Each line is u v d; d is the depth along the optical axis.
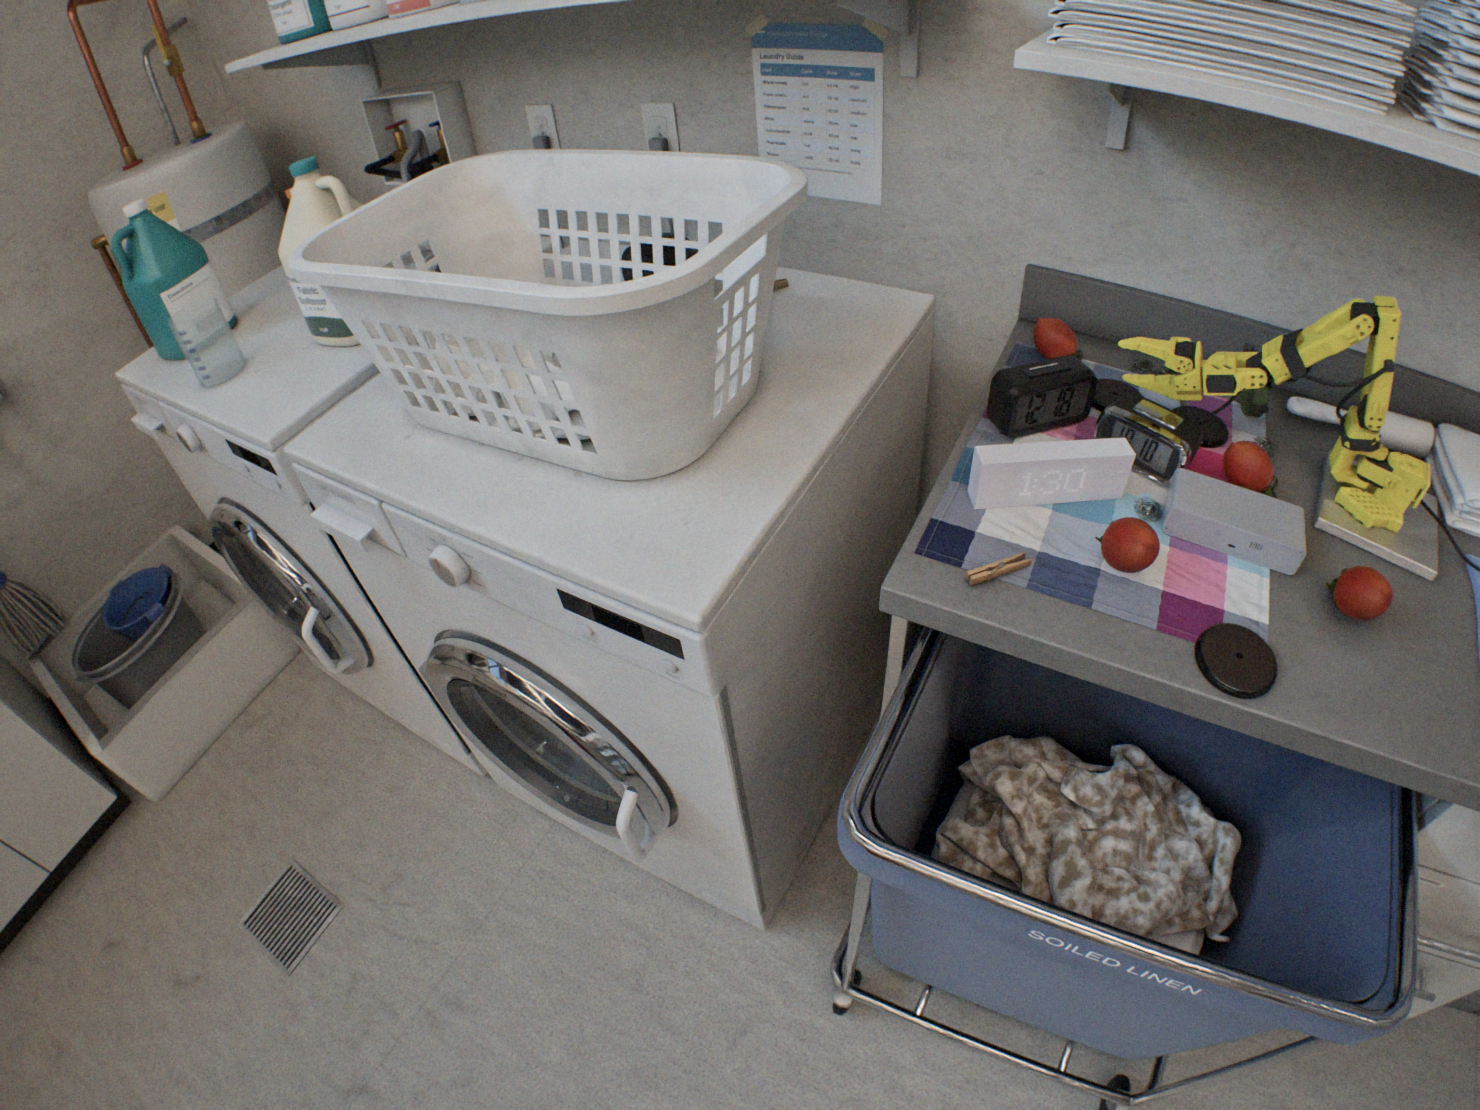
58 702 1.479
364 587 1.096
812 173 1.127
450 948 1.327
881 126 1.020
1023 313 1.100
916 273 1.165
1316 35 0.491
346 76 1.410
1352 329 0.637
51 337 1.467
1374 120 0.481
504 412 0.774
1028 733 1.150
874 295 1.056
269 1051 1.152
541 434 0.834
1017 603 0.714
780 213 0.681
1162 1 0.553
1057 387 0.854
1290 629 0.660
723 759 0.833
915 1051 1.159
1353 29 0.470
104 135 1.408
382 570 0.995
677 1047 1.191
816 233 1.201
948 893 0.642
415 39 1.266
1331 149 0.731
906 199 1.085
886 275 1.194
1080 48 0.617
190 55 1.522
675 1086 1.140
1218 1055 1.072
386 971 1.288
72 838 1.339
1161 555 0.743
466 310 0.655
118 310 1.617
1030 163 0.955
